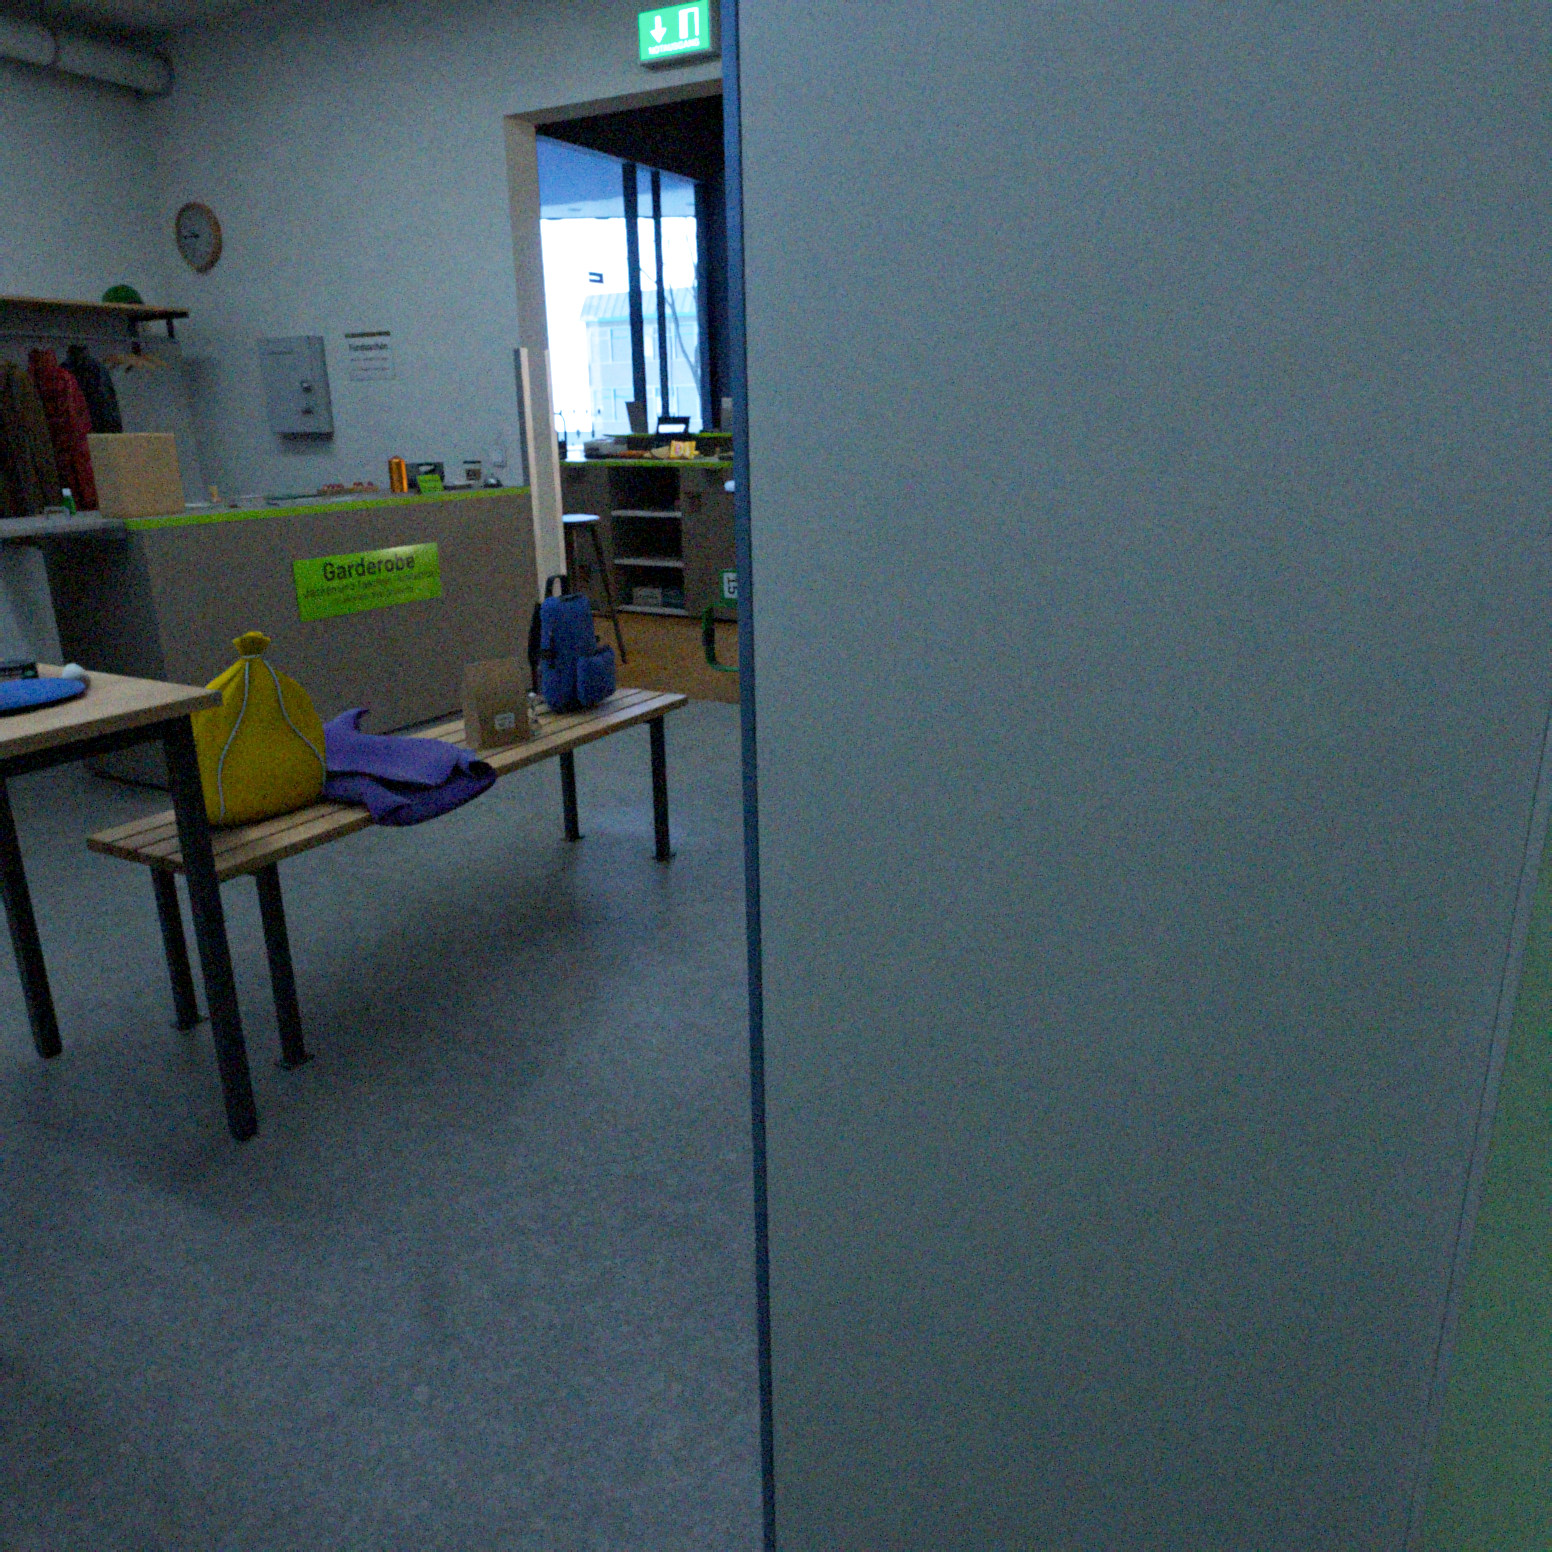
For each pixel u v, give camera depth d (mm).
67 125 5526
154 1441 1459
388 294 5370
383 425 5591
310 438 5851
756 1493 1376
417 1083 2238
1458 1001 682
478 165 4951
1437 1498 667
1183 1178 796
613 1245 1791
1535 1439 382
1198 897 741
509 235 4966
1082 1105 819
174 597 3850
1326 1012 720
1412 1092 708
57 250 5557
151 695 1846
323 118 5291
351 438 5715
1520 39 558
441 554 4842
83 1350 1604
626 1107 2149
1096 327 684
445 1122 2112
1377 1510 789
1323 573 658
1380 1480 782
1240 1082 759
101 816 3795
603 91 4581
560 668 3083
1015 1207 868
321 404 5673
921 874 835
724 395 13663
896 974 867
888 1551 1025
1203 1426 838
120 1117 2143
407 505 4653
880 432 765
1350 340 623
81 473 5273
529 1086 2222
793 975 913
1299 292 629
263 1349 1601
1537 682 622
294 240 5565
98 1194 1929
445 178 5051
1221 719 706
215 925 1958
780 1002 927
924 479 758
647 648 6409
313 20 5177
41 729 1650
